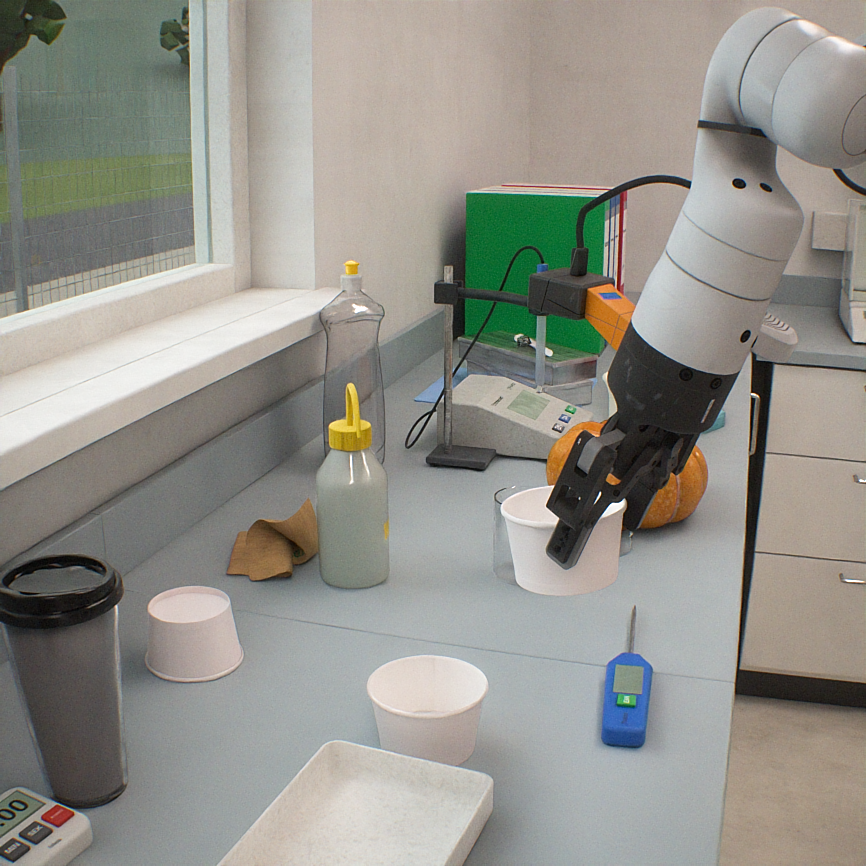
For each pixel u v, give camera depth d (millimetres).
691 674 874
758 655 2393
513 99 2605
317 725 799
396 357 1847
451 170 2133
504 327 2100
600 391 1799
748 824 2011
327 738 781
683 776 730
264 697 837
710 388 598
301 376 1505
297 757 756
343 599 1017
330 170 1530
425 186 1977
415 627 961
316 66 1438
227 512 1239
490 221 2045
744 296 566
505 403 1470
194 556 1111
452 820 680
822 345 2213
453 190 2161
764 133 535
